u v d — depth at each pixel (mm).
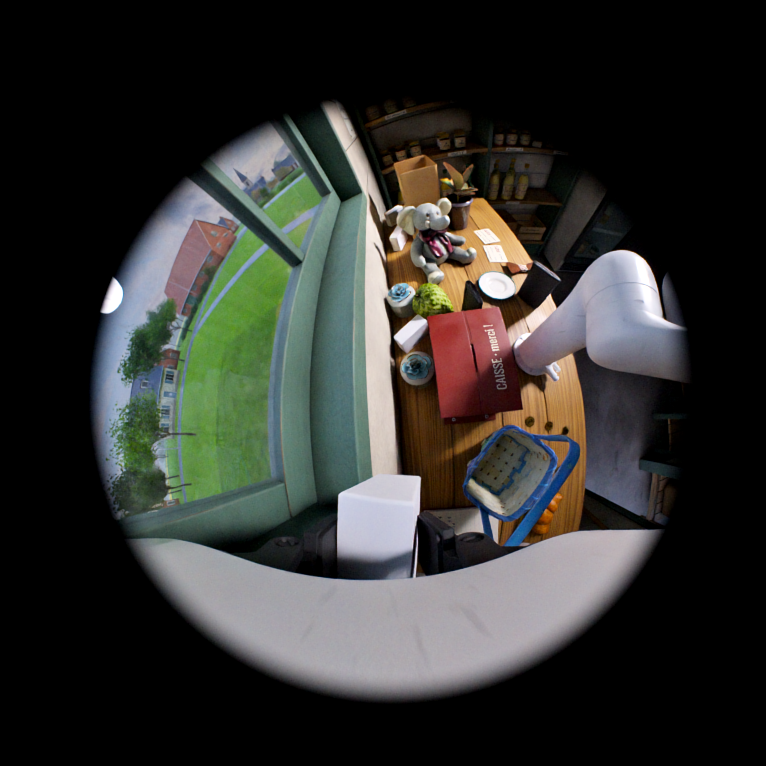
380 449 282
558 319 181
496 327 264
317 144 124
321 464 196
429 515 70
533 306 330
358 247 232
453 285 423
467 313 285
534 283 275
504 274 357
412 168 286
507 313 364
